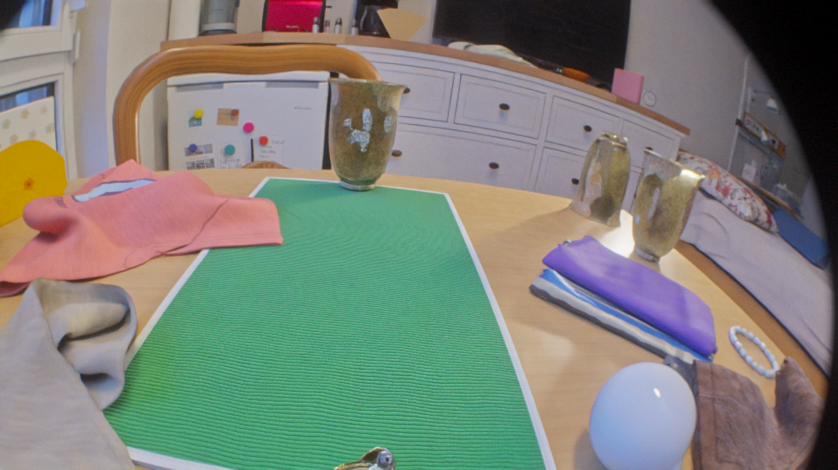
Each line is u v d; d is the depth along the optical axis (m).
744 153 1.932
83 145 0.897
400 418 0.175
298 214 0.354
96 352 0.156
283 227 0.328
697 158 1.513
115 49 0.797
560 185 1.524
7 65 0.484
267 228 0.319
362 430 0.167
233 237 0.300
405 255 0.306
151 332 0.203
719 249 1.321
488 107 1.335
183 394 0.171
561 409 0.191
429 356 0.212
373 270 0.281
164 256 0.281
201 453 0.147
